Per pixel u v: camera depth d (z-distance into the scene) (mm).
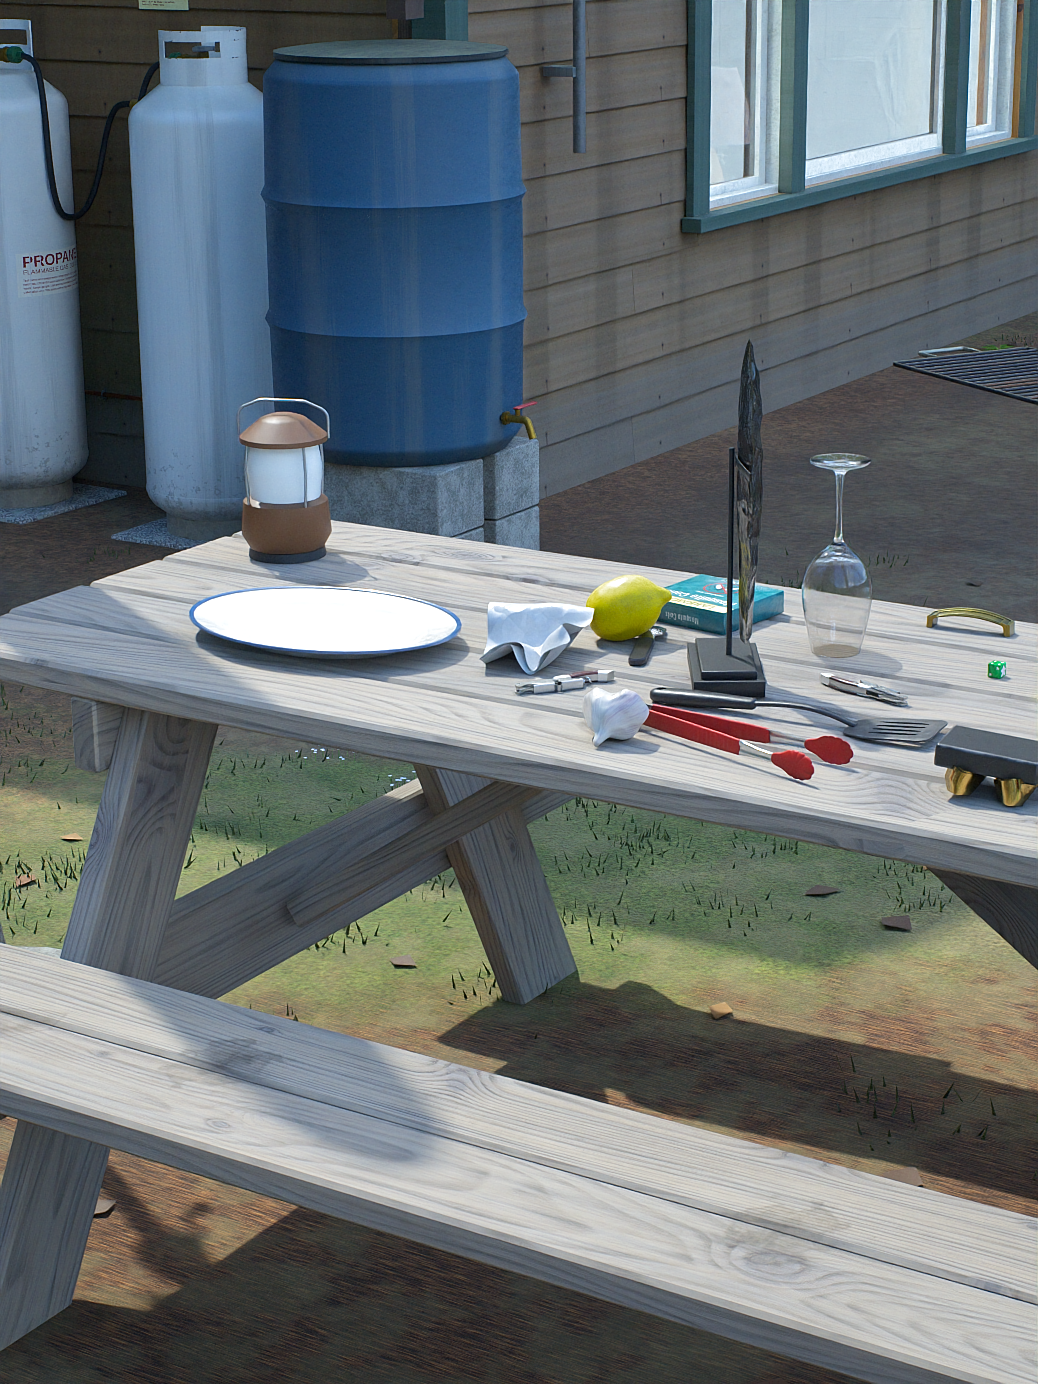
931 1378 2241
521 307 6113
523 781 2802
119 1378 3021
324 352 5939
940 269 9094
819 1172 2565
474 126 5826
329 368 5945
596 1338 3093
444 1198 2522
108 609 3341
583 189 7043
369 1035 3889
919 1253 2415
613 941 4215
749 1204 2505
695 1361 3044
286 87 5834
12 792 4908
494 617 3169
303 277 5921
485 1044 3856
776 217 7991
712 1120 3620
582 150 6797
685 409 7703
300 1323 3130
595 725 2810
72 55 7003
